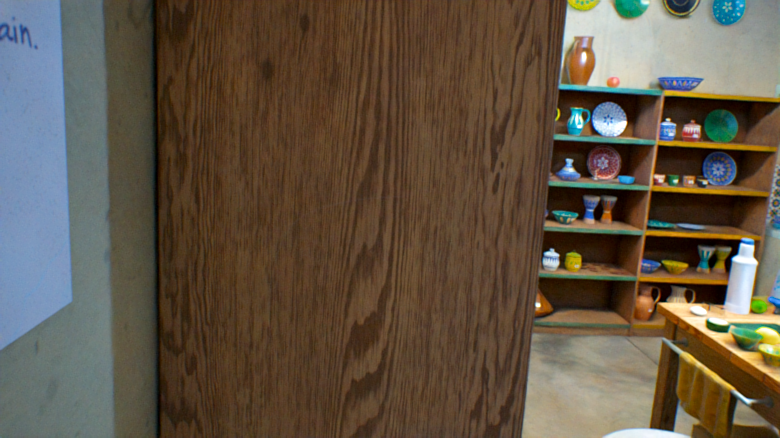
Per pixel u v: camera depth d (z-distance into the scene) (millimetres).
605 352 3753
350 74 418
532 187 440
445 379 463
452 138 430
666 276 4026
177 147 420
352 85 420
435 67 421
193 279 438
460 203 439
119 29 353
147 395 436
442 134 429
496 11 416
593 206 4048
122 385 386
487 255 447
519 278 452
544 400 3066
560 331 4026
